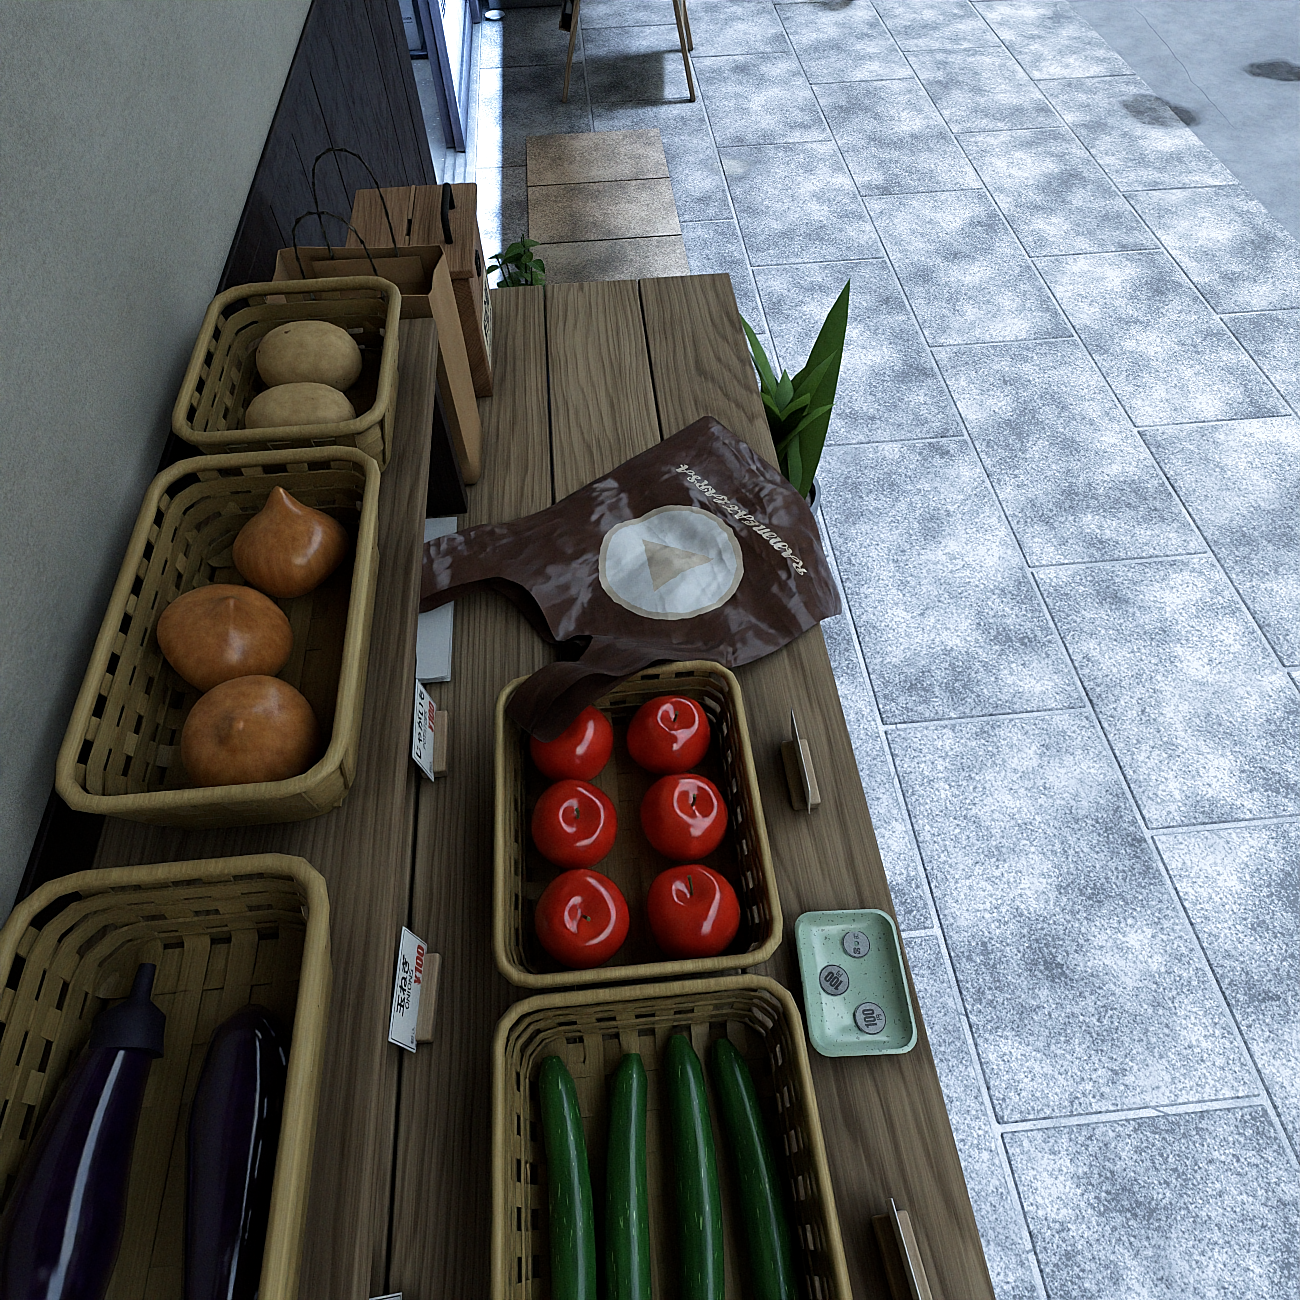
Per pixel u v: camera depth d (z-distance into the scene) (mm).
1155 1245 1123
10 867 431
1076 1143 1190
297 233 949
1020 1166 1176
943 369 2147
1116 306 2284
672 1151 561
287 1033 392
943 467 1949
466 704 764
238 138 811
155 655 541
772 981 563
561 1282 503
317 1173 380
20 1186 343
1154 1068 1241
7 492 452
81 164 547
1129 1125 1201
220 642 483
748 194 2639
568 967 605
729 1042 587
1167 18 3364
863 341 2216
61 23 538
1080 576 1762
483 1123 576
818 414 1415
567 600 816
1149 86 3017
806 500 1664
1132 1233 1131
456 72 2835
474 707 762
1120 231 2489
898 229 2514
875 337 2225
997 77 3068
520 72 3153
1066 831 1449
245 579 546
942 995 1303
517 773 725
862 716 1583
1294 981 1307
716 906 595
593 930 594
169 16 689
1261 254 2411
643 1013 588
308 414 595
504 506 902
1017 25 3321
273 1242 312
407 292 828
